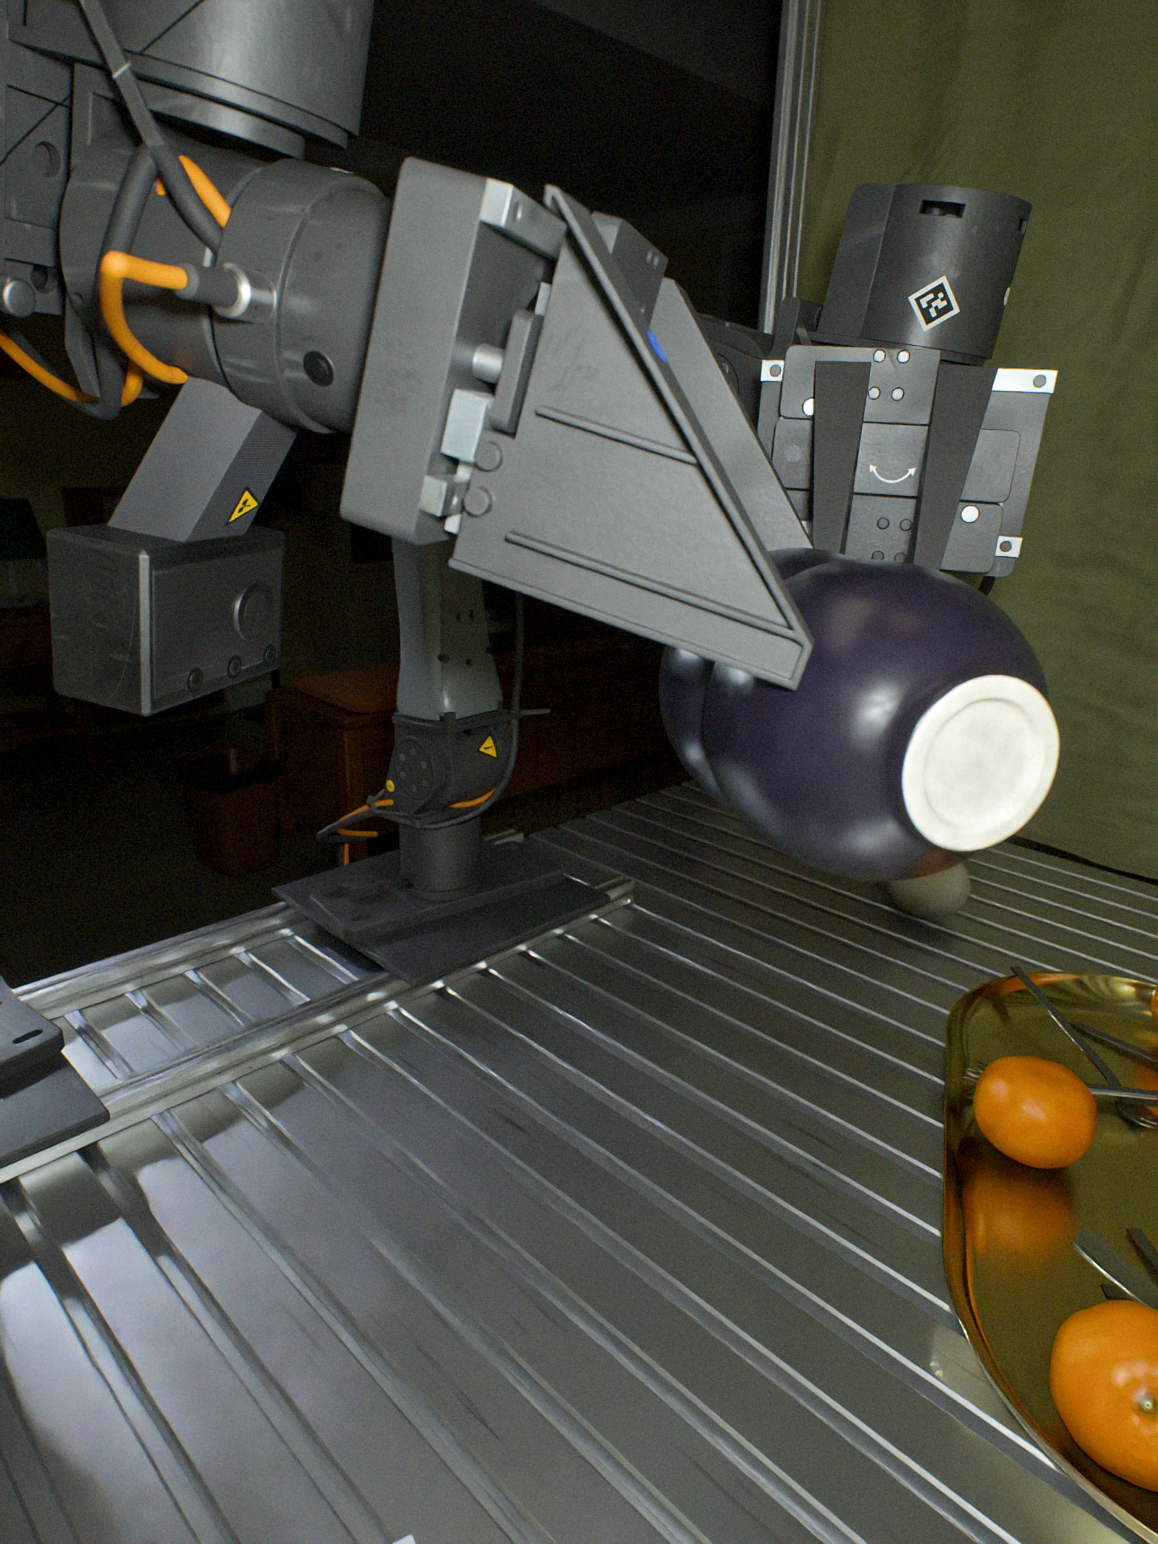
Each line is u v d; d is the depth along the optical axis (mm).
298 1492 345
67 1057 583
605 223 215
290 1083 564
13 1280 428
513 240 202
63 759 3552
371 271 217
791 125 924
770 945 737
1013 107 828
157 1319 411
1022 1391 386
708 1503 345
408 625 663
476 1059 591
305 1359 395
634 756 3423
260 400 244
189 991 655
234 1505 340
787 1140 528
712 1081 576
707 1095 563
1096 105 781
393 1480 350
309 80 220
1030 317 846
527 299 220
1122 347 813
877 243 398
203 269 201
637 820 991
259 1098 551
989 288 389
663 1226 467
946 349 394
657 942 737
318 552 4251
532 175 4442
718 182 4477
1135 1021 644
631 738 3386
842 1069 590
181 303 231
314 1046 599
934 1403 394
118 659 261
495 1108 547
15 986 2084
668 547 199
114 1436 362
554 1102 554
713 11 3345
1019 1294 431
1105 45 769
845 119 925
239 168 230
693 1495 347
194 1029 613
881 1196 490
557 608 4908
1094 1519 343
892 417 339
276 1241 459
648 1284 435
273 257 219
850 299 410
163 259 228
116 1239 451
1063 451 858
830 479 312
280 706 2775
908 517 349
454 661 659
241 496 273
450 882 718
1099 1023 641
